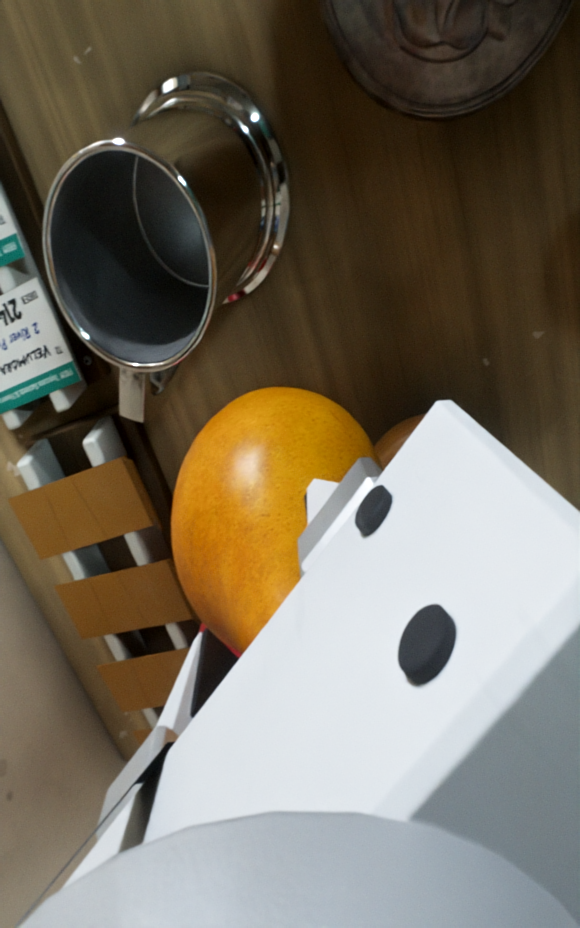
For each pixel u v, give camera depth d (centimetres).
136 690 50.0
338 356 38.3
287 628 8.3
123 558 48.0
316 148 33.3
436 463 7.2
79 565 45.2
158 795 8.8
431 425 8.0
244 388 40.6
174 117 28.2
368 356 38.0
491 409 37.9
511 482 5.7
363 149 32.8
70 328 39.8
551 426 37.6
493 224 33.2
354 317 37.0
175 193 34.7
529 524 5.1
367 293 36.2
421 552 6.4
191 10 31.4
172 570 42.9
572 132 30.5
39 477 42.5
